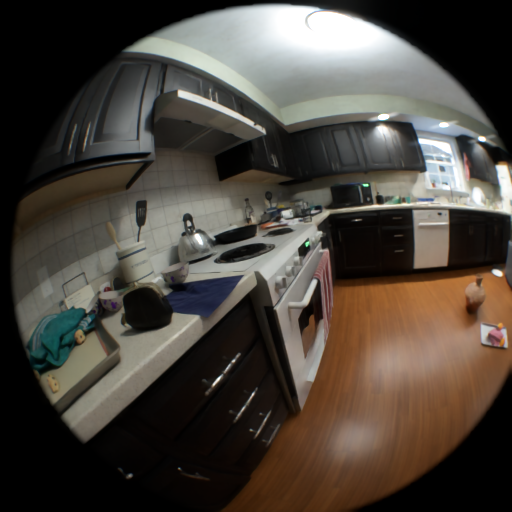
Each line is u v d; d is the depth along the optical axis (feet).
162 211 2.705
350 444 1.465
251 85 3.341
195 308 1.045
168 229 2.850
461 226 3.980
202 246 2.428
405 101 3.003
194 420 0.792
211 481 0.489
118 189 1.812
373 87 3.053
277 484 0.907
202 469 0.534
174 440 0.573
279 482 0.953
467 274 4.117
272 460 1.476
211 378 0.995
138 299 0.804
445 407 0.996
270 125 4.659
